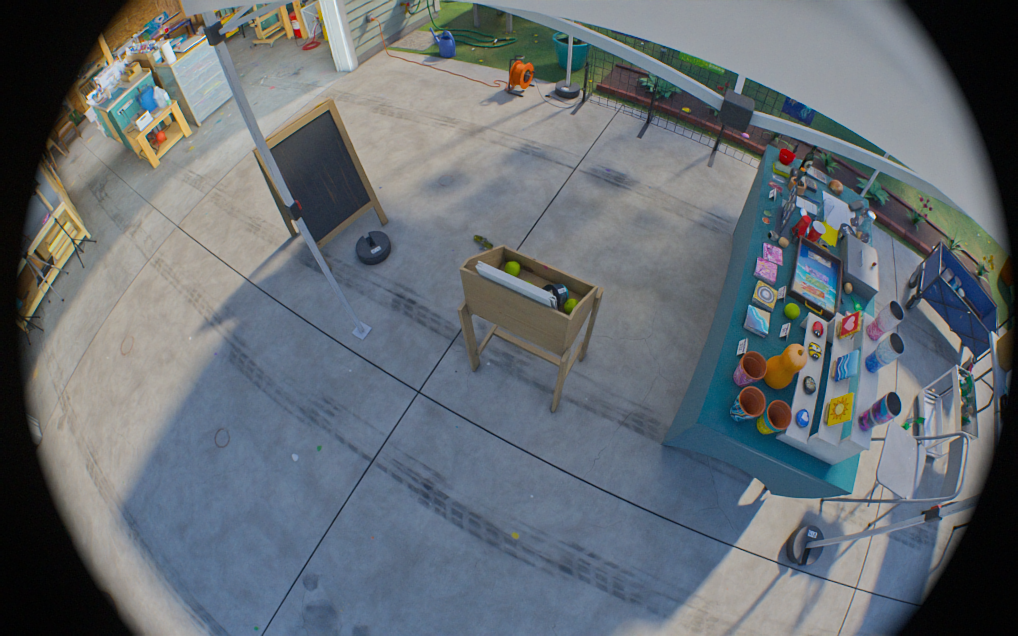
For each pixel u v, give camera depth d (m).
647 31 0.446
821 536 1.705
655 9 0.415
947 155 0.306
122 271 2.785
